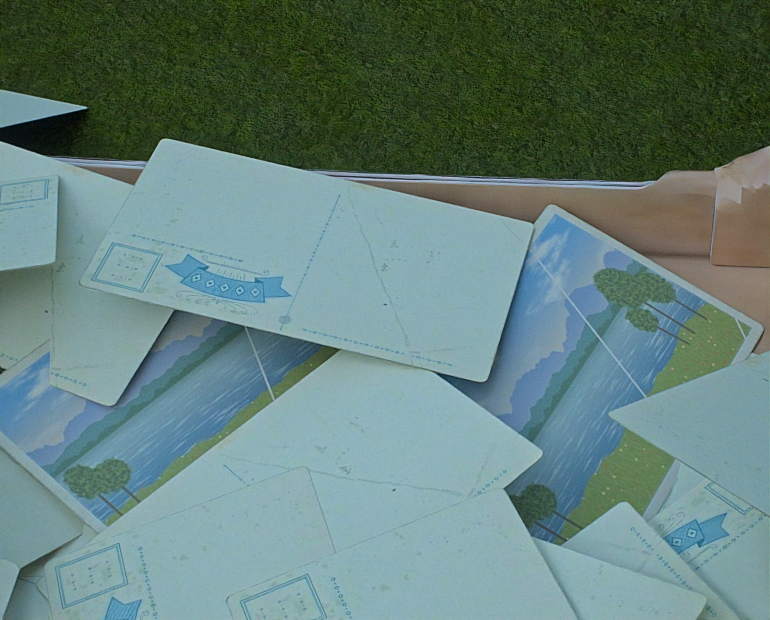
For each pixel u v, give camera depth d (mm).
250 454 644
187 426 667
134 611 608
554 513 636
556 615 562
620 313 699
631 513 607
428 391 645
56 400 667
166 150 726
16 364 673
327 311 668
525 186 722
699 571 585
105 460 654
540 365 674
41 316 688
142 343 680
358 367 661
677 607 555
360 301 673
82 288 695
